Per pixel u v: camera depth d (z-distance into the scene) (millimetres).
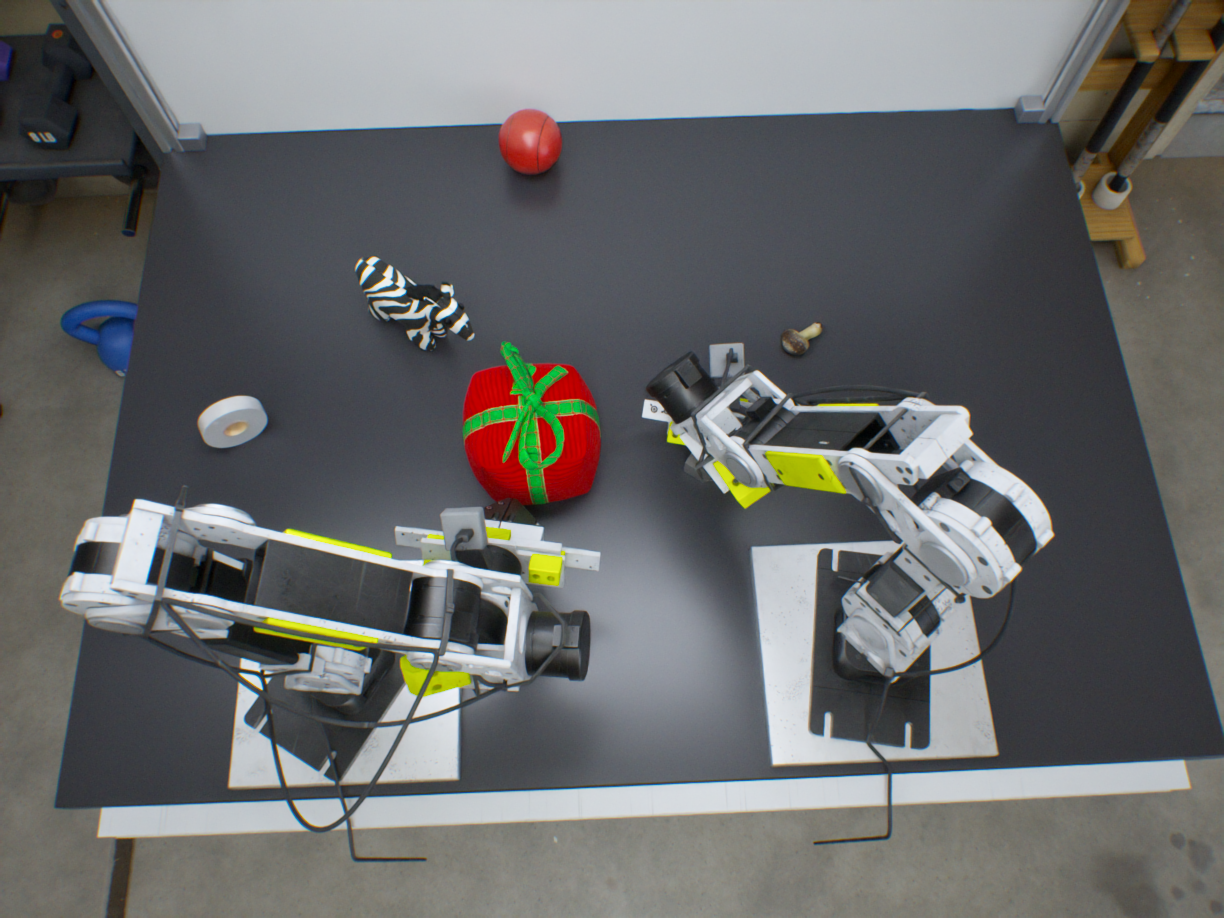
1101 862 1686
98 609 692
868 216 1300
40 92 1625
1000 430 1180
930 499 703
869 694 1034
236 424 1157
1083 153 2015
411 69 1259
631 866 1685
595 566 947
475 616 776
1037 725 1047
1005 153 1340
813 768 1031
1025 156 1338
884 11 1202
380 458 1167
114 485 1154
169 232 1292
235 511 690
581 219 1298
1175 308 2111
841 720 1024
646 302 1249
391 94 1298
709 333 1232
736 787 1026
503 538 918
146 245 2176
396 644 743
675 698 1059
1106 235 2115
